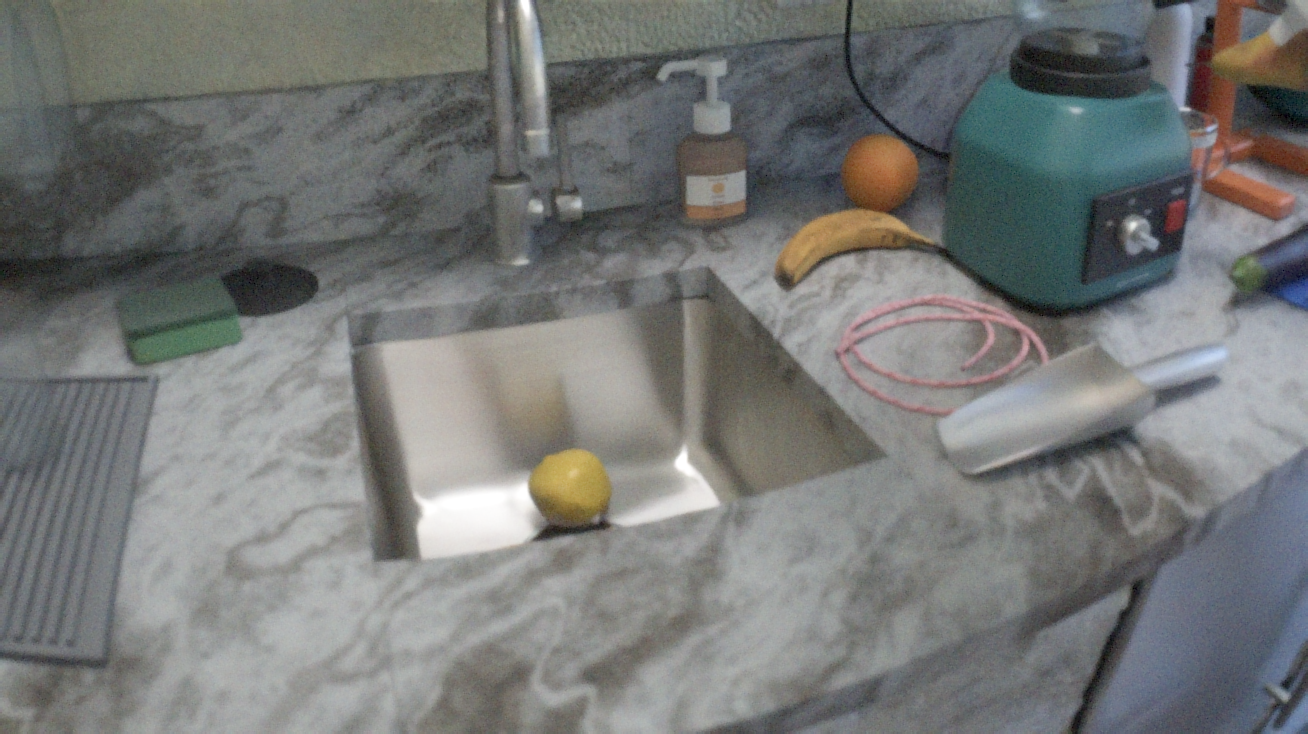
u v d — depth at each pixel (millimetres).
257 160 836
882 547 449
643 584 431
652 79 948
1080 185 661
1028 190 690
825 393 615
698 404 840
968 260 761
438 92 883
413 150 883
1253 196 823
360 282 785
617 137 946
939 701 426
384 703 335
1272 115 1114
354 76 877
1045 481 486
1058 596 389
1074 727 503
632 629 397
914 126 1058
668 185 973
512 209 817
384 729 318
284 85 857
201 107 812
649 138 957
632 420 827
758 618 402
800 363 653
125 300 654
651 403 830
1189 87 1212
